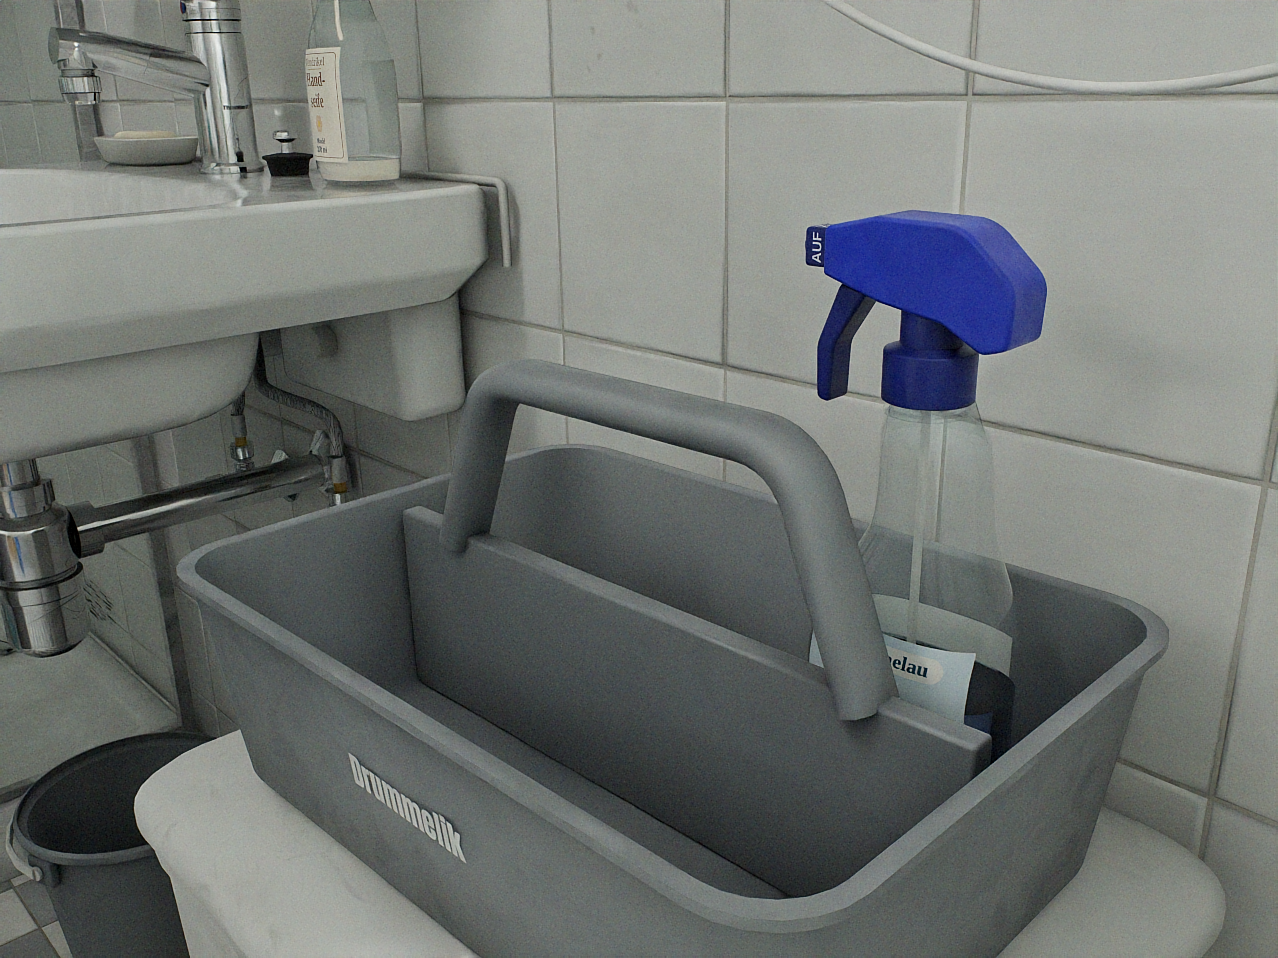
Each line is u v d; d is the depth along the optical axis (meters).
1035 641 0.495
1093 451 0.522
